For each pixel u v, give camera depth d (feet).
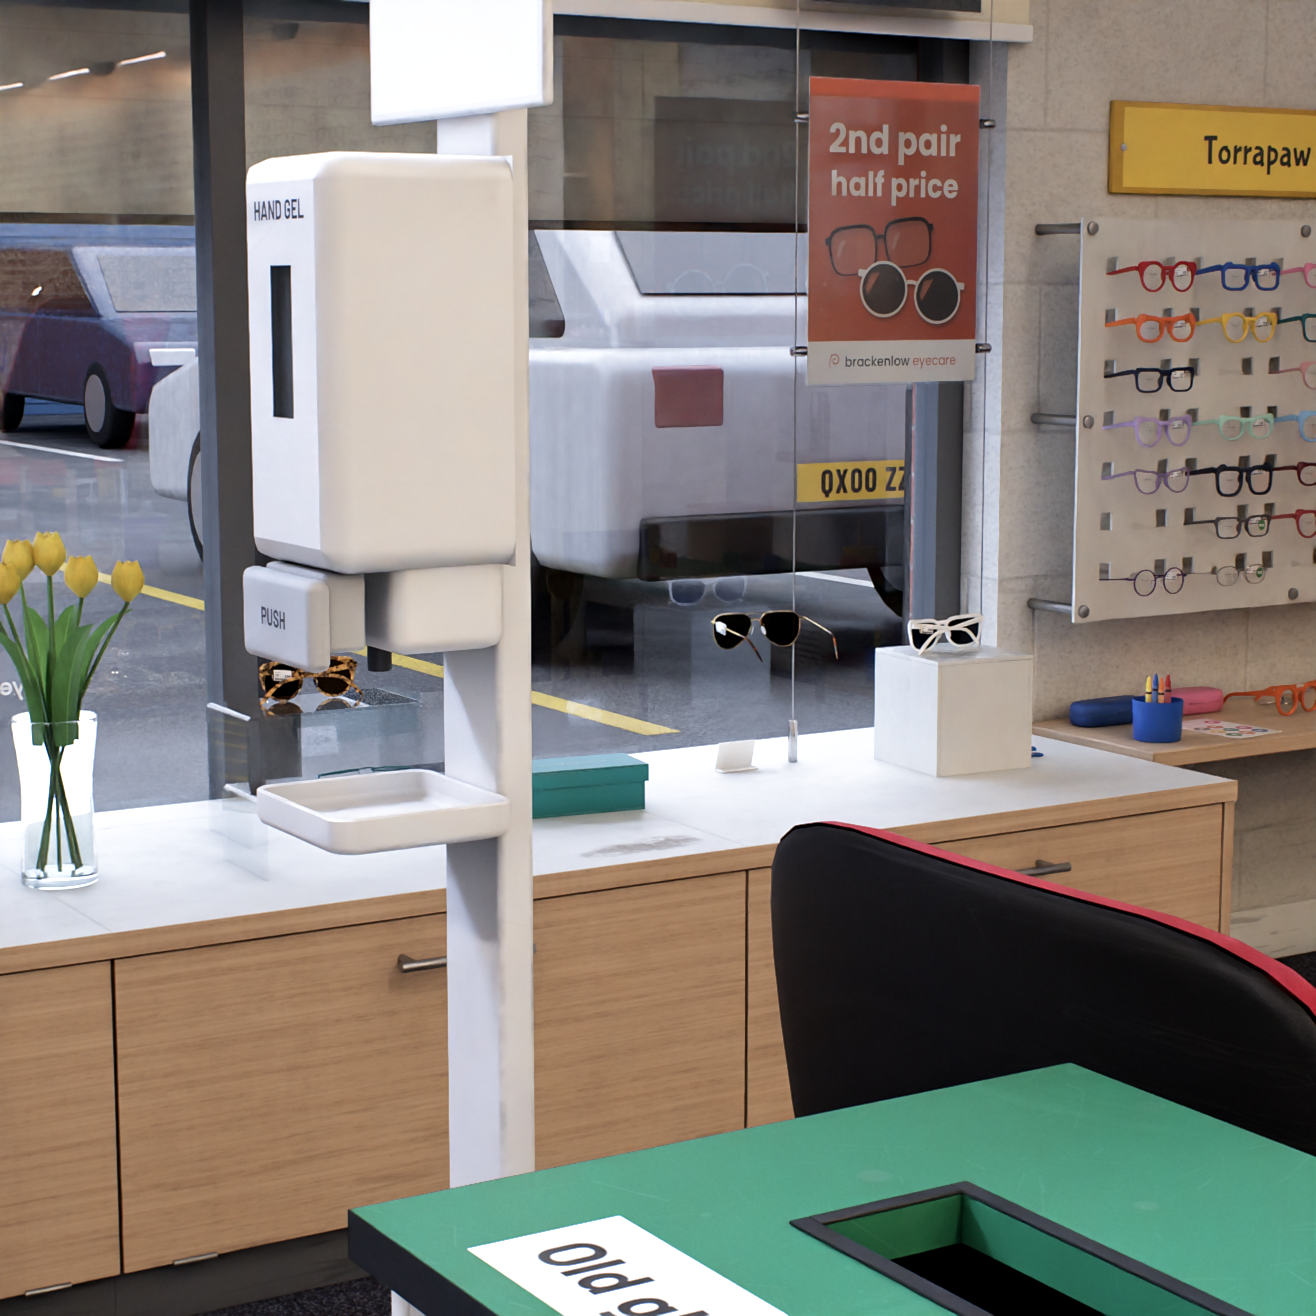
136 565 9.542
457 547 3.927
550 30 3.755
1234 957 3.747
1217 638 13.764
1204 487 13.050
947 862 4.272
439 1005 9.600
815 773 11.763
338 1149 9.452
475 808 3.997
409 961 9.369
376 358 3.817
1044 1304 3.413
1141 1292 2.773
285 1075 9.302
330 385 3.799
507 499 3.961
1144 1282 2.768
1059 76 12.742
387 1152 9.561
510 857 4.117
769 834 10.457
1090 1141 3.217
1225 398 13.051
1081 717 12.966
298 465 3.893
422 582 3.931
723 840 10.345
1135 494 12.814
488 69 3.896
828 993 4.482
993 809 10.954
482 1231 2.912
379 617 3.958
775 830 10.534
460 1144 4.304
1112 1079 3.469
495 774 4.097
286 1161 9.347
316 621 3.855
